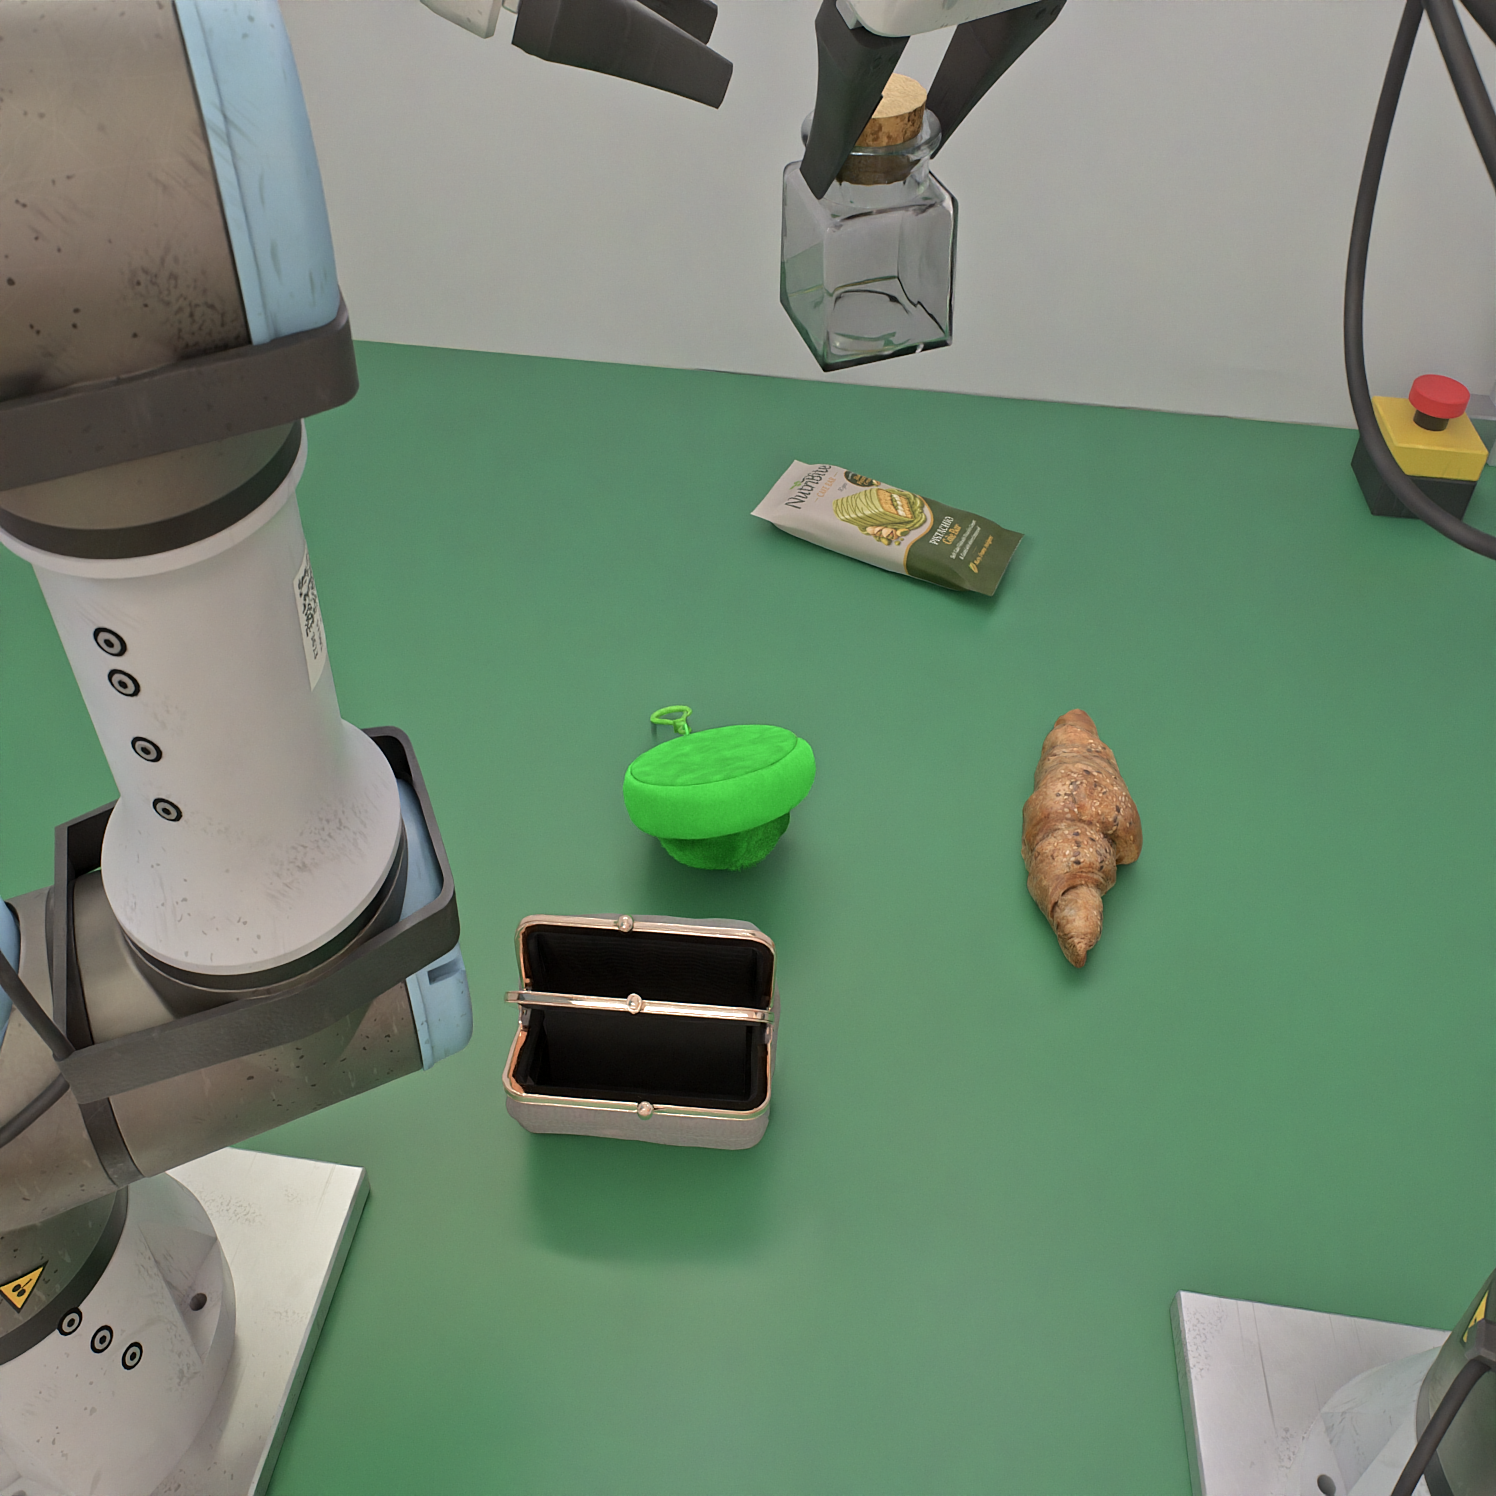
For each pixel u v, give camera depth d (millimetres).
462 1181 570
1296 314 1009
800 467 966
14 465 250
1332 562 920
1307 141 937
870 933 674
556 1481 485
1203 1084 613
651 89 979
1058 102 945
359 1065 415
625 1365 516
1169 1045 628
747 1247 551
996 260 1017
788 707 798
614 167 1017
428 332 1121
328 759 362
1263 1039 631
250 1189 550
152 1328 455
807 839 720
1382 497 953
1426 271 977
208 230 242
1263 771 766
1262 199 964
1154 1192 573
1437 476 938
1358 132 929
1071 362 1057
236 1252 530
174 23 237
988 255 1016
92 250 235
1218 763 770
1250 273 996
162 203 237
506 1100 600
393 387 1074
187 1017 368
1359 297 309
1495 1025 640
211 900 357
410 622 851
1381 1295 542
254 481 287
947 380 1081
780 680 817
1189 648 847
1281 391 1047
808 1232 557
